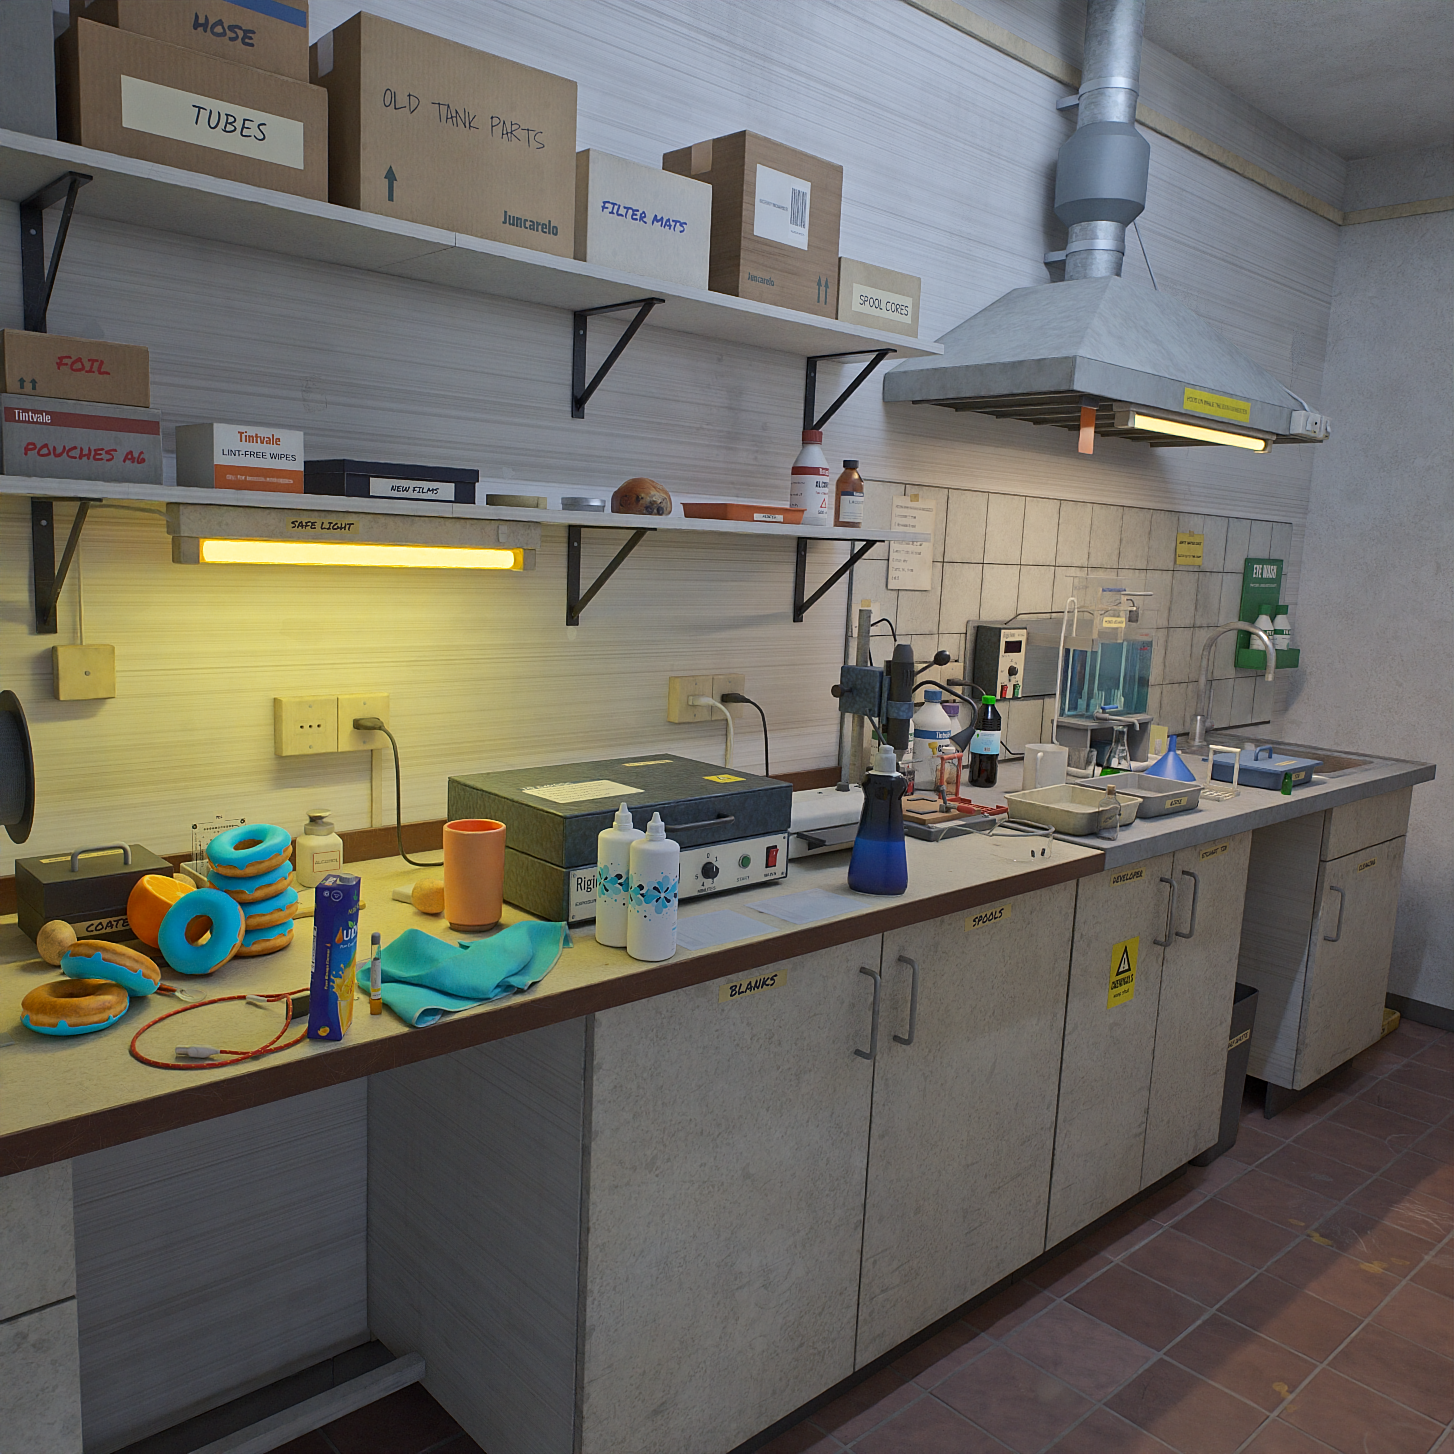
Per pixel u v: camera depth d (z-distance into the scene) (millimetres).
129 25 1357
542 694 2109
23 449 1364
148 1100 1099
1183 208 3288
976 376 2408
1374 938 3341
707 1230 1696
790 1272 1832
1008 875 2000
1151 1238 2607
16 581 1546
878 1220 1965
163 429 1638
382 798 1932
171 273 1618
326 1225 1971
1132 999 2444
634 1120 1573
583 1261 1560
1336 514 4008
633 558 2201
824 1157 1849
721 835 1782
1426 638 3837
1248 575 3809
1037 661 3082
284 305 1723
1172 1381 2153
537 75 1674
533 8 1917
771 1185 1775
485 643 2019
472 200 1639
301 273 1732
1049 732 3185
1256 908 3171
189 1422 1854
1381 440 3893
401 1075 1889
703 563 2315
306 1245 1952
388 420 1851
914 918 1834
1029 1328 2283
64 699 1579
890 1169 1968
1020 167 2793
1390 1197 2821
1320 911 3055
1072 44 2860
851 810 2096
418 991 1342
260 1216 1891
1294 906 3099
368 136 1537
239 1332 1895
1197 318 2832
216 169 1431
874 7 2413
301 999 1291
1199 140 3265
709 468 2292
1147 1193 2761
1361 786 2984
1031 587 3038
